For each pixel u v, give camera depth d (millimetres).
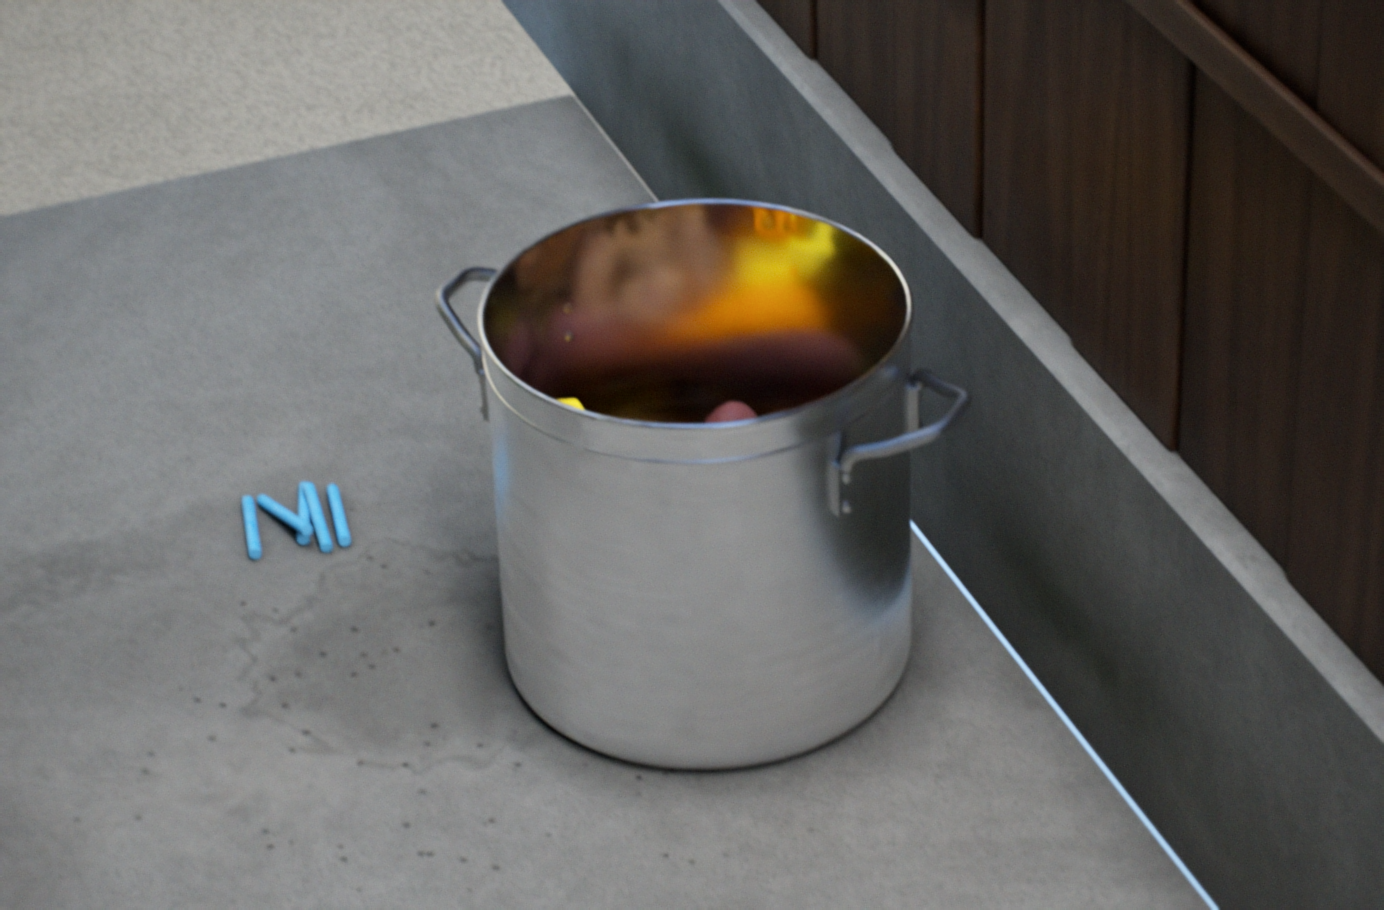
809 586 2840
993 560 3022
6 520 3233
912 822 2860
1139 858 2817
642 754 2910
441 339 3452
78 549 3193
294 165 3729
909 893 2792
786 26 3266
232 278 3554
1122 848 2827
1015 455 2927
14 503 3254
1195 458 2687
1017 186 2878
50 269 3578
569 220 3623
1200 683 2695
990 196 2933
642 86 3604
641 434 2748
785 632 2852
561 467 2800
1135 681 2806
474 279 2992
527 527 2867
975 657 3028
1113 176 2700
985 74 2888
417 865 2836
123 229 3636
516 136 3764
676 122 3531
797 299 3029
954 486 3066
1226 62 2473
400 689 3018
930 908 2777
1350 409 2437
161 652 3069
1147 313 2698
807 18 3213
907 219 3029
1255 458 2595
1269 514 2594
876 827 2856
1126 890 2787
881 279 2940
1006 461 2947
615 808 2885
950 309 2986
